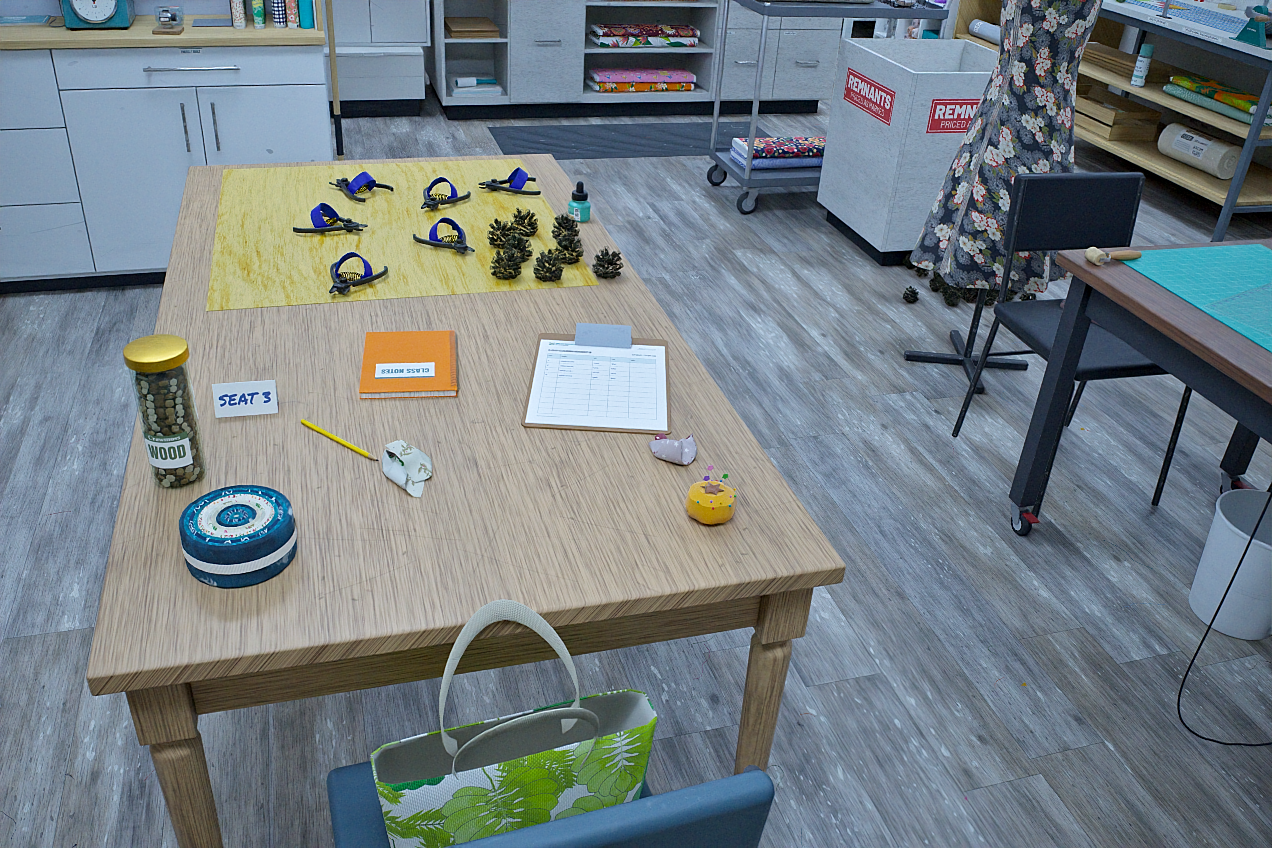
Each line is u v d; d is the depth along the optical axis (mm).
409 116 5704
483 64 5970
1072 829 1939
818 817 1933
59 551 2437
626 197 4783
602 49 5690
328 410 1602
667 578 1312
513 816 1213
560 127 5657
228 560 1220
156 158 3439
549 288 2036
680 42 5824
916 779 2022
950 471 2976
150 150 3421
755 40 5891
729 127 5864
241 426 1549
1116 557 2674
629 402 1671
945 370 3509
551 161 2716
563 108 5838
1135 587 2573
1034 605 2492
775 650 1447
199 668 1145
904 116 3910
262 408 1580
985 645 2362
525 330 1875
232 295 1924
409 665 1288
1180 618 2481
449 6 5756
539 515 1408
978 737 2124
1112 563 2651
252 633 1182
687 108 6046
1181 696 2256
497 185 2475
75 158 3366
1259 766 2094
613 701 1331
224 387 1559
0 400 2985
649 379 1739
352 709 2087
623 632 1364
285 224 2235
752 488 1493
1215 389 2057
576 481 1481
